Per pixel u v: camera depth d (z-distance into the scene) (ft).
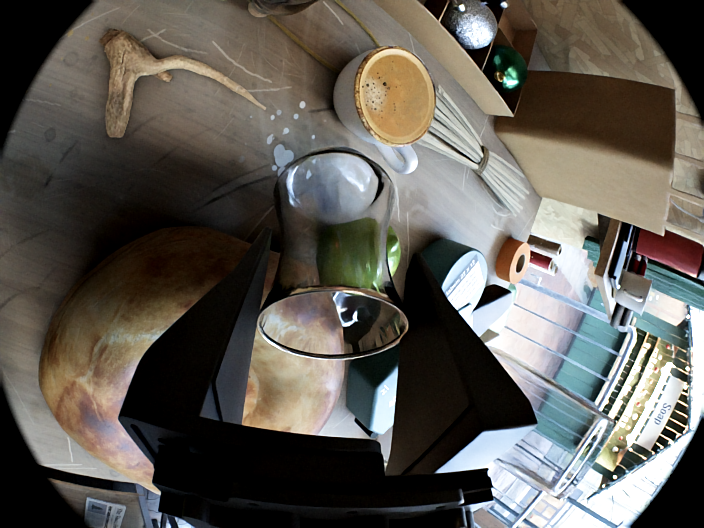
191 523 0.178
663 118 0.574
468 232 1.129
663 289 2.523
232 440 0.190
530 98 0.951
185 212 0.584
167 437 0.189
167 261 0.468
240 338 0.308
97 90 0.392
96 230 0.480
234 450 0.209
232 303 0.290
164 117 0.495
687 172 1.083
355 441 0.213
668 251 1.558
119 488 3.319
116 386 0.441
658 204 0.758
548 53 1.110
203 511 0.164
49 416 0.466
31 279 0.406
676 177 1.203
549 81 0.901
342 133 0.728
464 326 0.339
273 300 0.356
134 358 0.452
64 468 0.497
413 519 0.209
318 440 0.207
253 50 0.542
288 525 0.173
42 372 0.384
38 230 0.397
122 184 0.488
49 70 0.306
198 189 0.585
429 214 0.982
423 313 0.383
